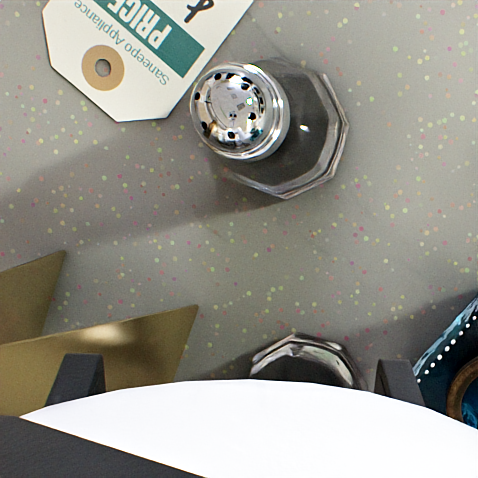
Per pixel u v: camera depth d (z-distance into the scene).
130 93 0.288
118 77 0.287
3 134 0.294
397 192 0.294
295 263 0.301
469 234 0.296
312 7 0.280
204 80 0.209
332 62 0.284
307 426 0.058
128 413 0.058
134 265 0.304
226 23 0.281
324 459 0.055
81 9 0.282
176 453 0.053
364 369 0.310
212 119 0.209
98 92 0.289
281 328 0.307
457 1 0.277
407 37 0.281
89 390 0.085
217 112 0.207
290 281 0.303
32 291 0.281
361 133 0.289
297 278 0.303
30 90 0.290
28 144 0.295
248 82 0.209
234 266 0.302
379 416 0.063
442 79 0.284
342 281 0.302
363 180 0.293
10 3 0.283
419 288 0.302
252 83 0.210
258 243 0.300
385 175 0.292
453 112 0.286
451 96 0.285
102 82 0.288
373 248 0.299
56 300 0.308
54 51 0.286
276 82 0.225
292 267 0.302
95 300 0.308
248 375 0.312
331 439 0.057
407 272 0.300
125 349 0.260
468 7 0.278
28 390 0.213
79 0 0.282
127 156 0.294
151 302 0.307
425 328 0.305
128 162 0.295
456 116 0.286
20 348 0.200
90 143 0.294
